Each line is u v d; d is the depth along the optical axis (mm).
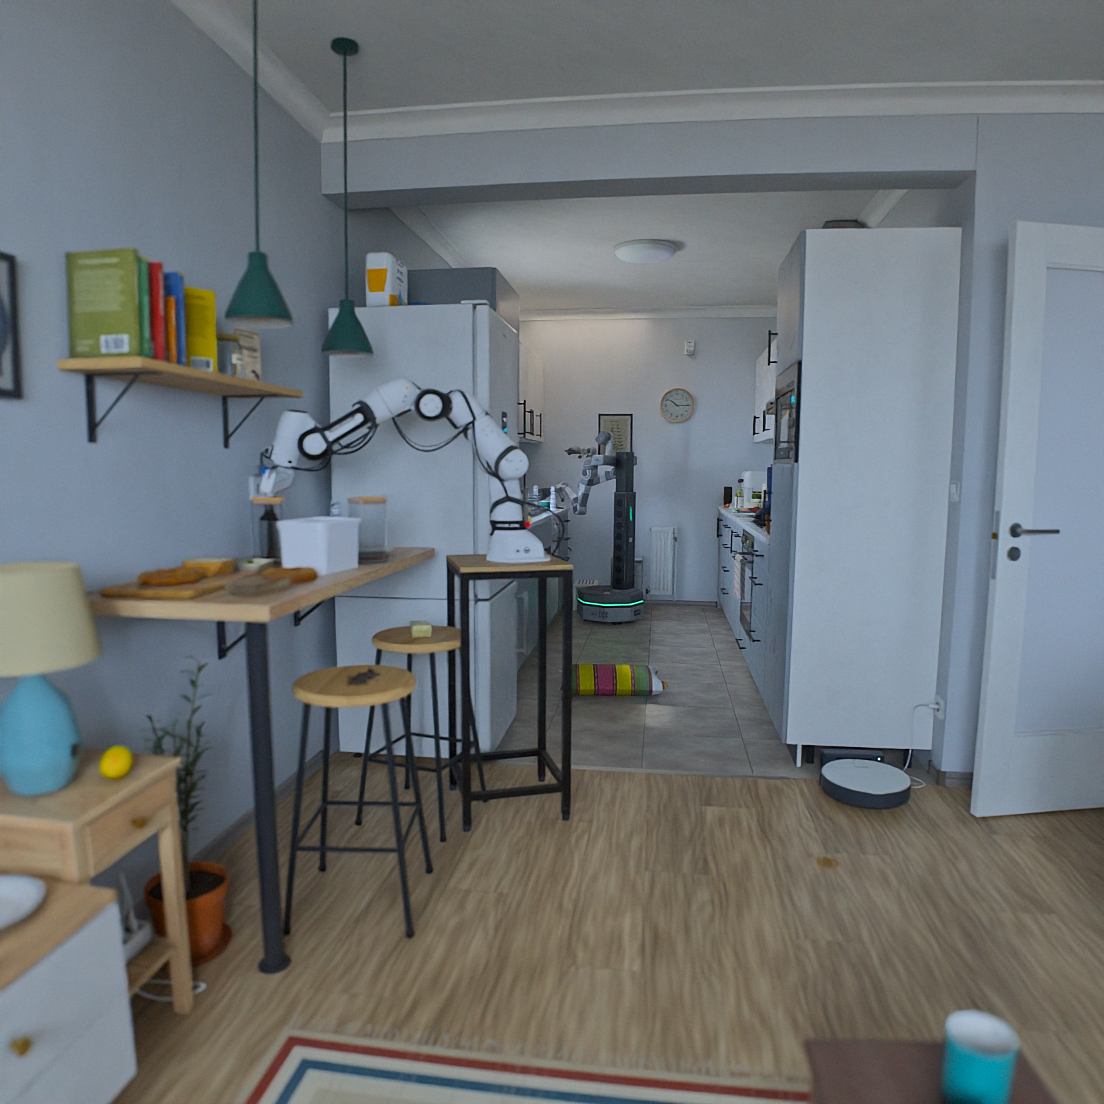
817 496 3024
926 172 2739
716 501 6710
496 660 3206
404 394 2502
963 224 2823
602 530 6877
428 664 3114
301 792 1982
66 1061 1155
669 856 2425
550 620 5591
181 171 2135
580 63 2551
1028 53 2392
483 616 3059
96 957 1229
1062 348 2511
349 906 2128
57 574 1392
